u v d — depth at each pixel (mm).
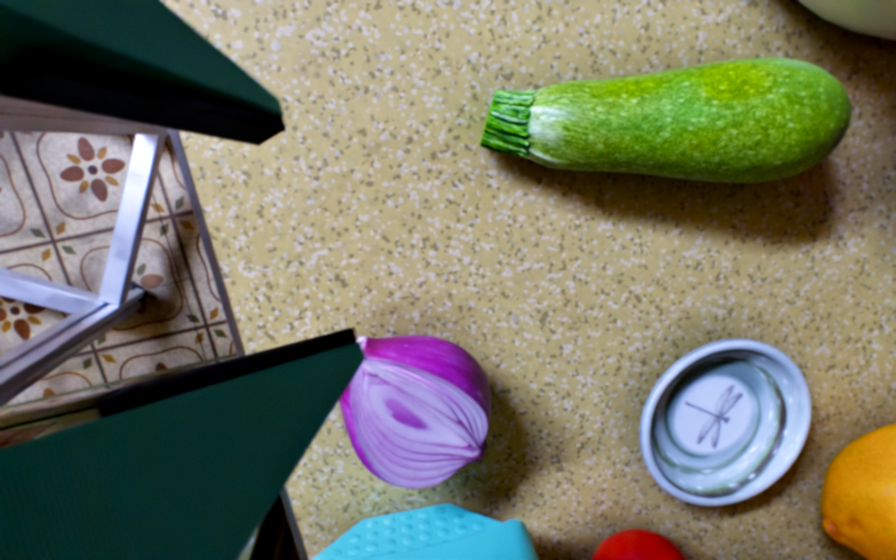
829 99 251
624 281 316
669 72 261
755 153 255
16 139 1095
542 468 338
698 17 288
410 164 290
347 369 71
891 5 242
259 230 289
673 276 319
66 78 51
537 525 346
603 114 253
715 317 327
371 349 264
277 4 267
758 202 314
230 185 283
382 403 268
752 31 293
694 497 326
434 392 263
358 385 264
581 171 300
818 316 334
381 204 293
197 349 1224
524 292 312
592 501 347
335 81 277
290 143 282
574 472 341
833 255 326
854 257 328
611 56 288
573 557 354
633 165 266
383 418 267
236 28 267
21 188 1115
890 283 334
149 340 1209
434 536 309
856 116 309
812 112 249
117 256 1029
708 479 336
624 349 326
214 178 281
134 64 56
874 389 350
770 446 334
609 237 310
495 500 339
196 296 1198
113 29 54
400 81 280
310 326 304
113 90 56
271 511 671
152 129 947
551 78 288
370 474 327
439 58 280
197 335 1217
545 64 286
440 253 302
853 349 342
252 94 72
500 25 279
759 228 318
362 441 261
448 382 254
